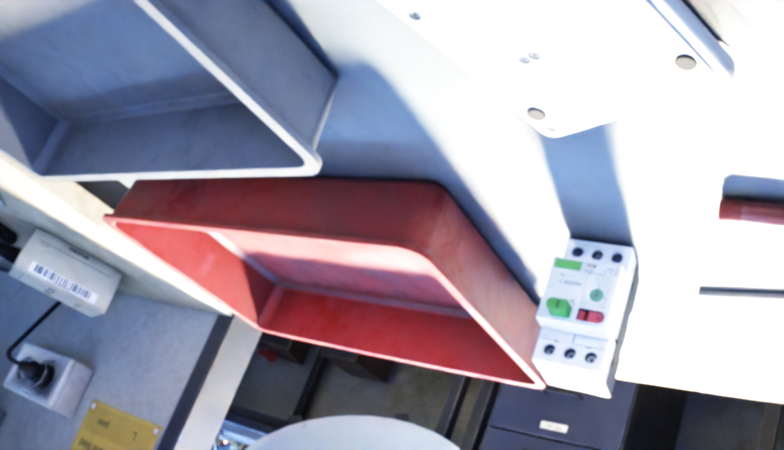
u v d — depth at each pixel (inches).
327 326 31.59
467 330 28.07
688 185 15.89
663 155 15.27
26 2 18.79
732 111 13.23
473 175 19.01
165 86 20.43
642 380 28.69
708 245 17.80
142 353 39.83
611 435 75.59
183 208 24.48
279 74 15.40
